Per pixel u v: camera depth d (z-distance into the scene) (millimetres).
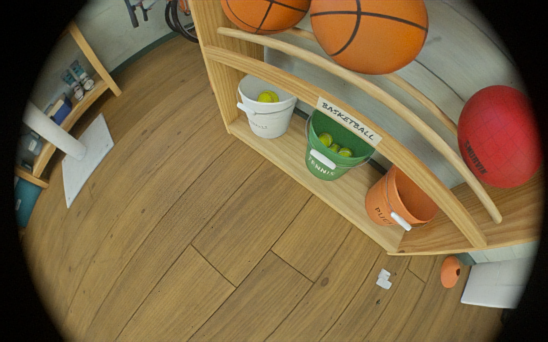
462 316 472
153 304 505
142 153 760
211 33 355
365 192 664
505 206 180
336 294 577
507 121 98
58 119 577
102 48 758
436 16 158
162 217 651
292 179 743
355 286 588
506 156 113
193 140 796
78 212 599
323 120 595
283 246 641
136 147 773
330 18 176
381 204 516
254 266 608
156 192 688
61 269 440
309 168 667
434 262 618
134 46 1055
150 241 606
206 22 314
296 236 657
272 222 673
